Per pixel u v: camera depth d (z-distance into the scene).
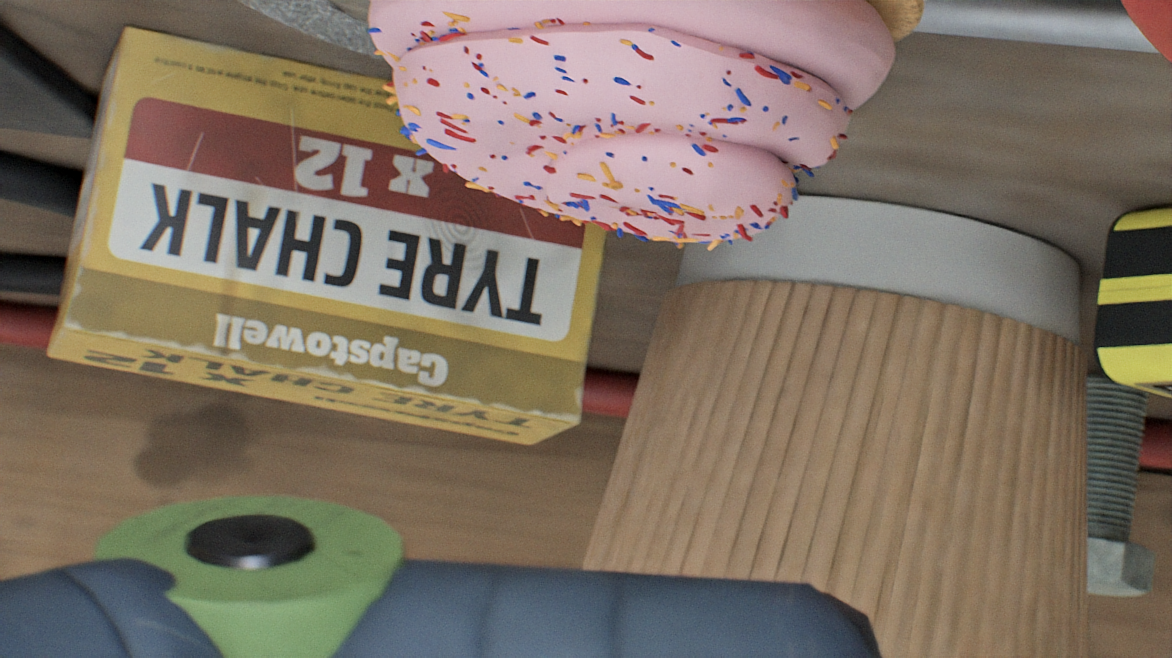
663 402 0.600
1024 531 0.588
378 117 0.558
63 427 0.900
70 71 0.591
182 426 0.897
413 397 0.558
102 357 0.566
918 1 0.347
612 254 0.686
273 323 0.548
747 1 0.330
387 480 0.888
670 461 0.592
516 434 0.585
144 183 0.546
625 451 0.609
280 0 0.511
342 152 0.556
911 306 0.589
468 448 0.888
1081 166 0.548
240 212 0.550
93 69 0.587
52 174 0.676
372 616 0.158
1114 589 0.729
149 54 0.549
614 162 0.339
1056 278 0.610
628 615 0.159
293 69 0.556
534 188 0.353
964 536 0.580
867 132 0.547
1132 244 0.564
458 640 0.158
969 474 0.584
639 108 0.331
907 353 0.586
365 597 0.159
